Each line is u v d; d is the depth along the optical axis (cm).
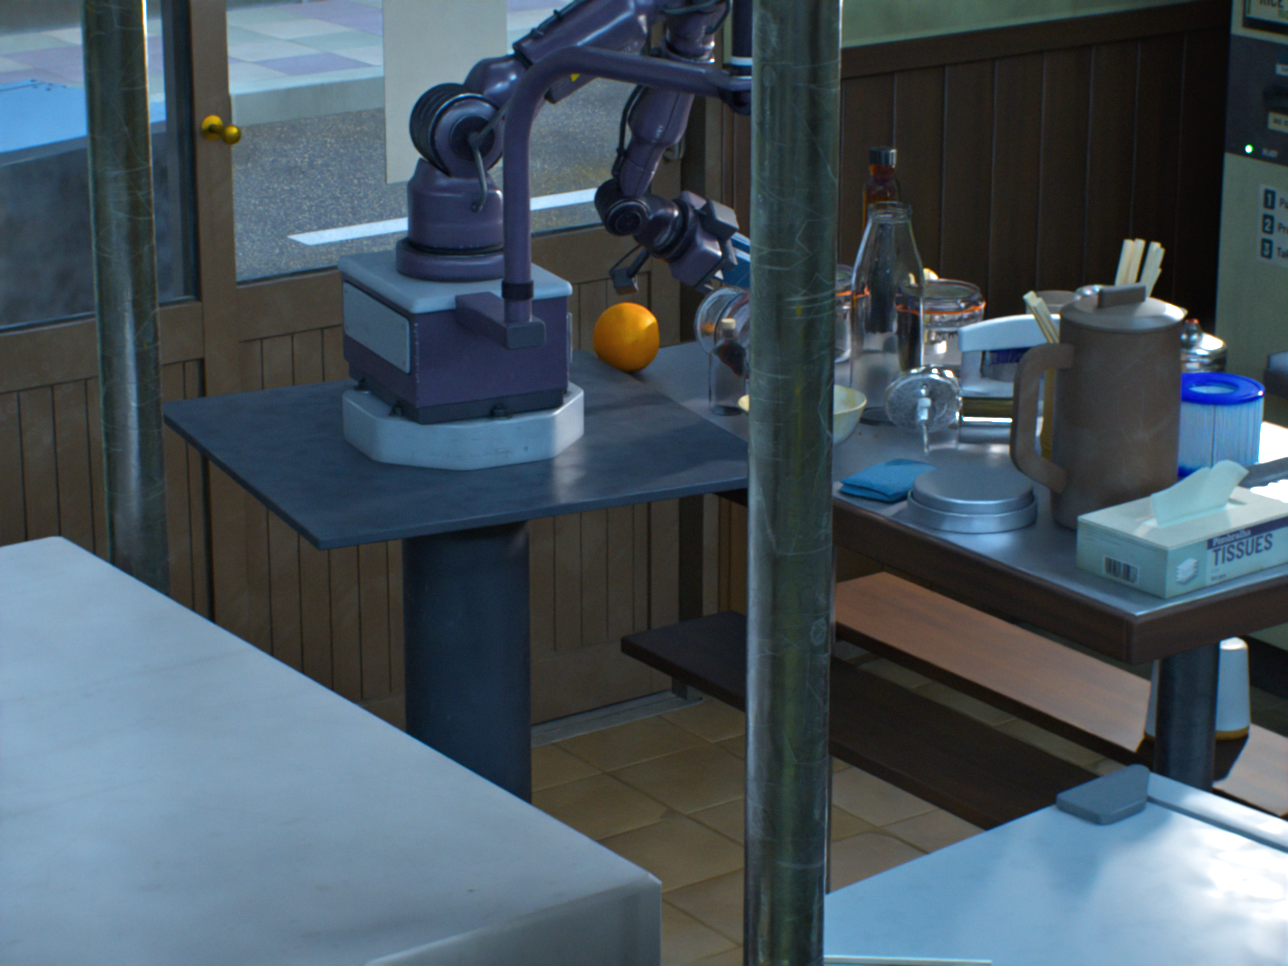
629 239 504.2
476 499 317.1
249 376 472.0
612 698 524.4
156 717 86.6
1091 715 353.4
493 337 313.7
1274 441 345.6
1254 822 267.1
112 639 92.2
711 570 522.0
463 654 337.6
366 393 335.6
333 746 84.7
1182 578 299.6
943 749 344.3
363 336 333.1
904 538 318.3
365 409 330.1
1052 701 357.3
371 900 75.8
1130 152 553.0
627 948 76.8
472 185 326.1
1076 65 541.0
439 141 323.6
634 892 76.6
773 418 72.9
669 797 490.9
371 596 493.7
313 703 87.5
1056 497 318.6
